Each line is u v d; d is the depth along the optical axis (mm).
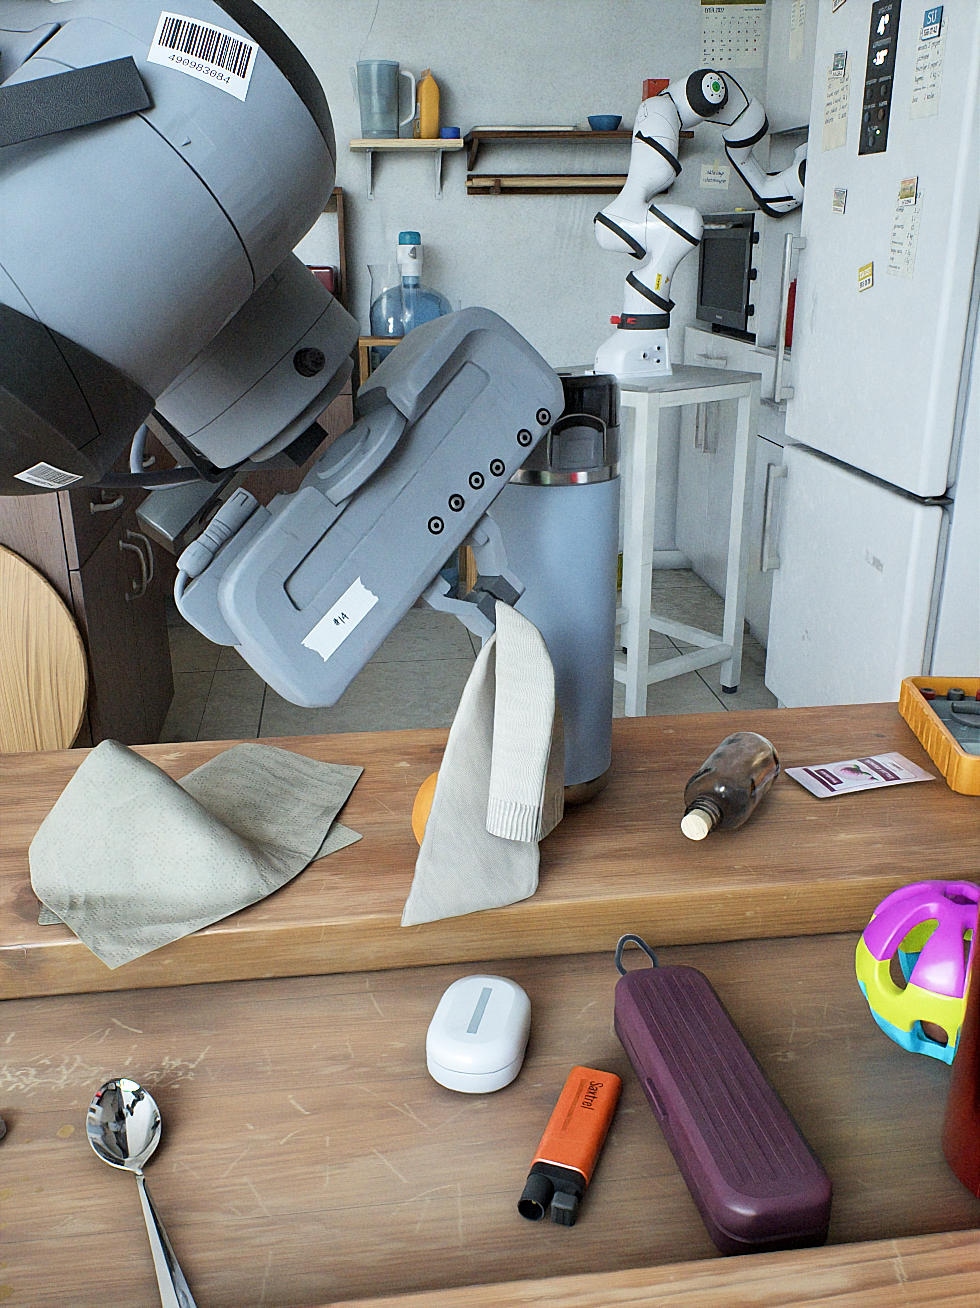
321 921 592
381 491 517
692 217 2685
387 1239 446
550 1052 547
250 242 370
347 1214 458
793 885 620
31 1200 466
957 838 664
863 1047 548
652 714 2970
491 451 541
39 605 1960
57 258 330
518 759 561
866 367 2243
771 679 2847
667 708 3006
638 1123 503
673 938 621
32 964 578
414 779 742
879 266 2168
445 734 808
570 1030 562
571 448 612
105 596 2182
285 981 600
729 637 3044
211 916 589
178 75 343
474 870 580
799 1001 581
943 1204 460
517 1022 531
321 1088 525
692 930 620
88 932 577
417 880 565
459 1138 495
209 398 462
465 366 533
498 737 565
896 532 2154
